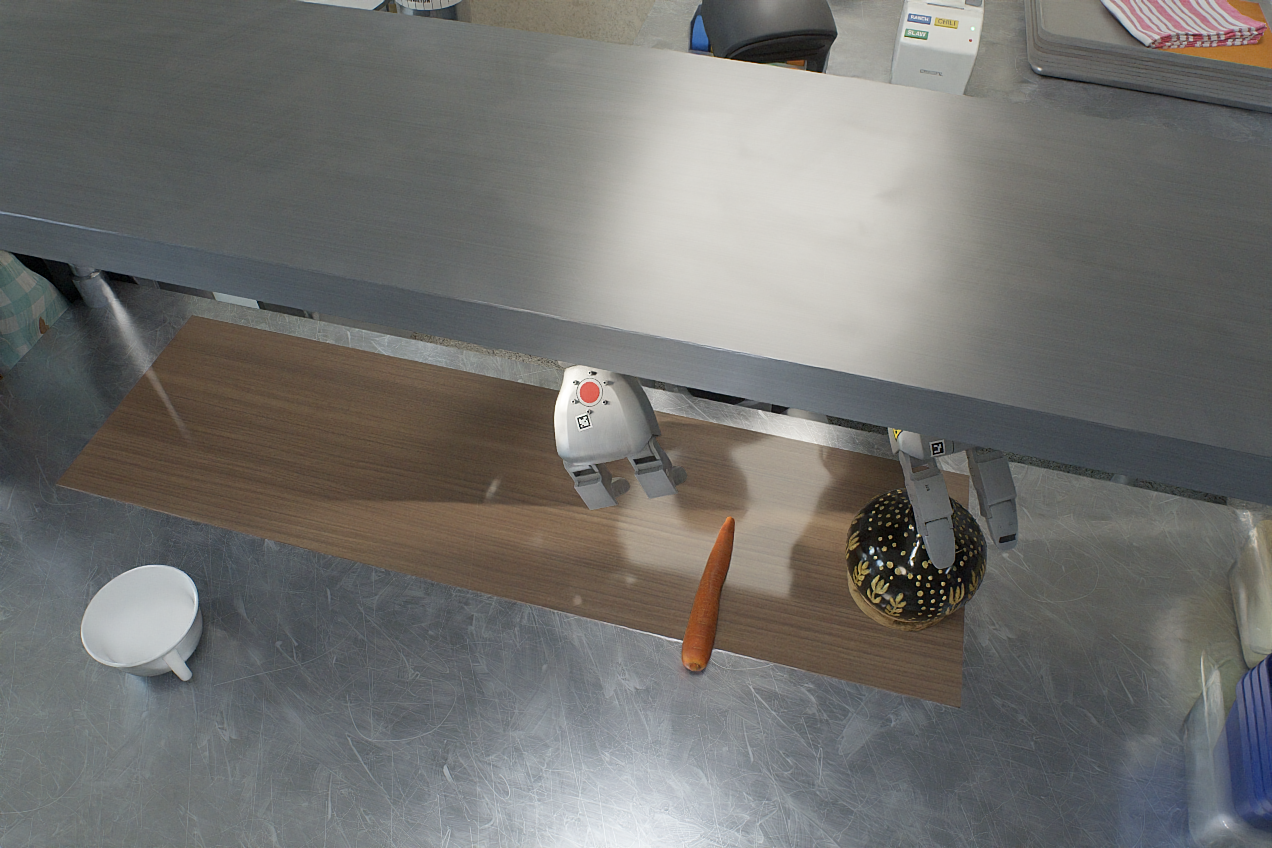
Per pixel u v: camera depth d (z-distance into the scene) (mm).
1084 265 571
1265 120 1449
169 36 740
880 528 821
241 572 898
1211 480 497
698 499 960
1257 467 481
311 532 926
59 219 585
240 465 978
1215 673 844
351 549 914
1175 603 891
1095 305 547
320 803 758
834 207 603
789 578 901
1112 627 874
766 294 547
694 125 663
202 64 711
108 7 773
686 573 903
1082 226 596
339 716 806
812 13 797
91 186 608
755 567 908
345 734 796
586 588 890
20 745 782
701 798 767
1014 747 797
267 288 580
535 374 1074
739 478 978
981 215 601
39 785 760
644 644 857
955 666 843
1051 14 1545
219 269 578
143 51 724
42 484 961
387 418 1024
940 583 796
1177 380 508
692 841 744
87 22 756
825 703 822
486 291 545
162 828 741
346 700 816
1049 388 503
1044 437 506
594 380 758
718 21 821
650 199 605
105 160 627
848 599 887
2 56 720
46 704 806
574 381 763
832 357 515
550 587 890
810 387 523
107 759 776
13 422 1015
